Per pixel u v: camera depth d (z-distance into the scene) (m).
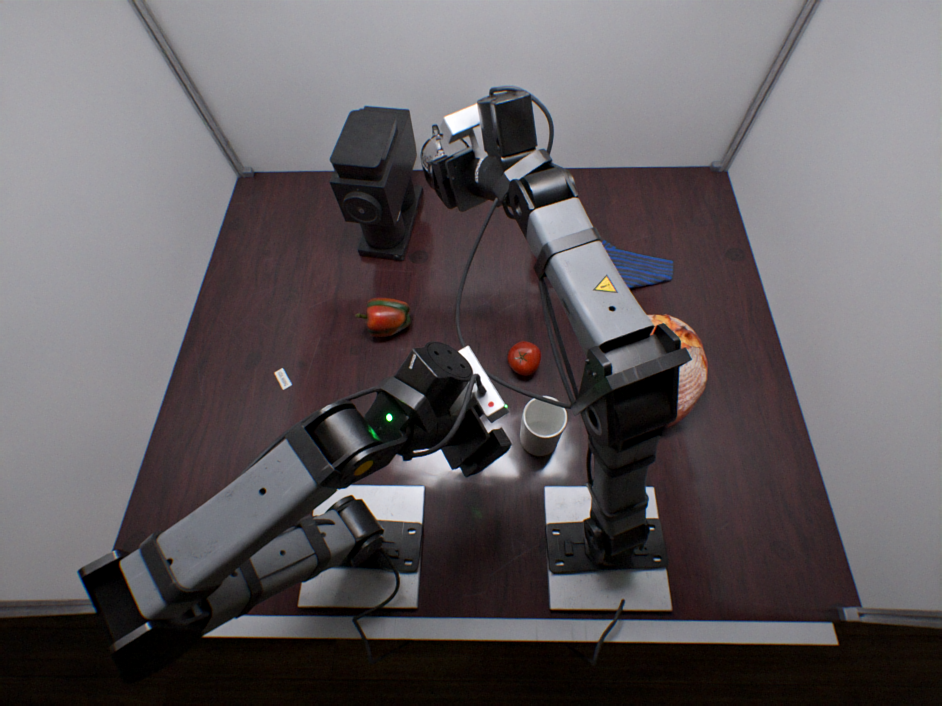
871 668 1.390
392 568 0.714
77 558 0.728
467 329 0.971
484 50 0.918
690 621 0.731
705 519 0.794
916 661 1.395
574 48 0.913
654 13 0.857
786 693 1.368
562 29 0.883
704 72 0.953
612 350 0.445
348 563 0.756
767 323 0.960
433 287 1.019
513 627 0.733
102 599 0.399
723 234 1.066
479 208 1.118
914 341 0.639
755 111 1.012
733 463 0.835
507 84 0.979
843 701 1.356
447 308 0.995
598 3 0.843
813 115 0.840
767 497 0.808
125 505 0.822
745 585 0.749
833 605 0.733
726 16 0.860
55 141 0.693
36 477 0.663
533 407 0.800
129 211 0.833
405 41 0.904
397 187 0.938
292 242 1.085
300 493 0.417
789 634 0.720
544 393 0.903
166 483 0.843
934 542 0.610
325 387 0.920
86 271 0.745
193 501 0.828
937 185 0.605
